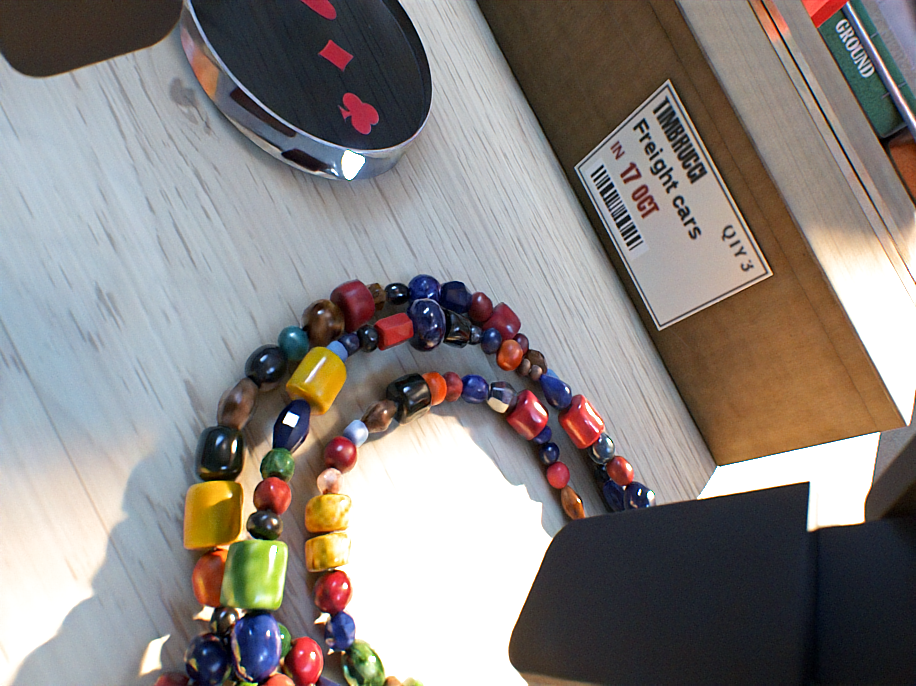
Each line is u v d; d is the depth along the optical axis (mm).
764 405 190
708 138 175
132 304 106
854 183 224
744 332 186
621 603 57
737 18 202
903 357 180
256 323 120
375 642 112
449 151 180
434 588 124
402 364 140
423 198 165
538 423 148
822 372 173
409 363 141
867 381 164
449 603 125
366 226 148
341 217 144
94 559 90
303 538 111
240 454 101
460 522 134
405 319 129
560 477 151
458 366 151
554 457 152
